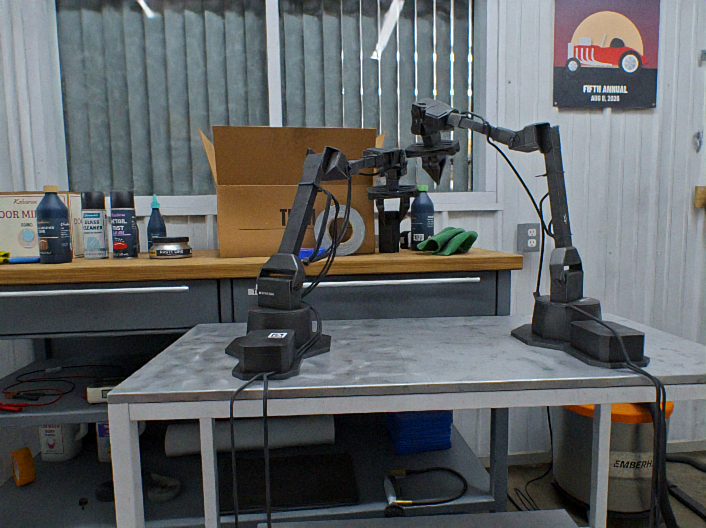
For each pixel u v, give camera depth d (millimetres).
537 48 1824
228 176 1297
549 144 931
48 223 1210
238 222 1324
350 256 1303
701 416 2063
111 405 694
